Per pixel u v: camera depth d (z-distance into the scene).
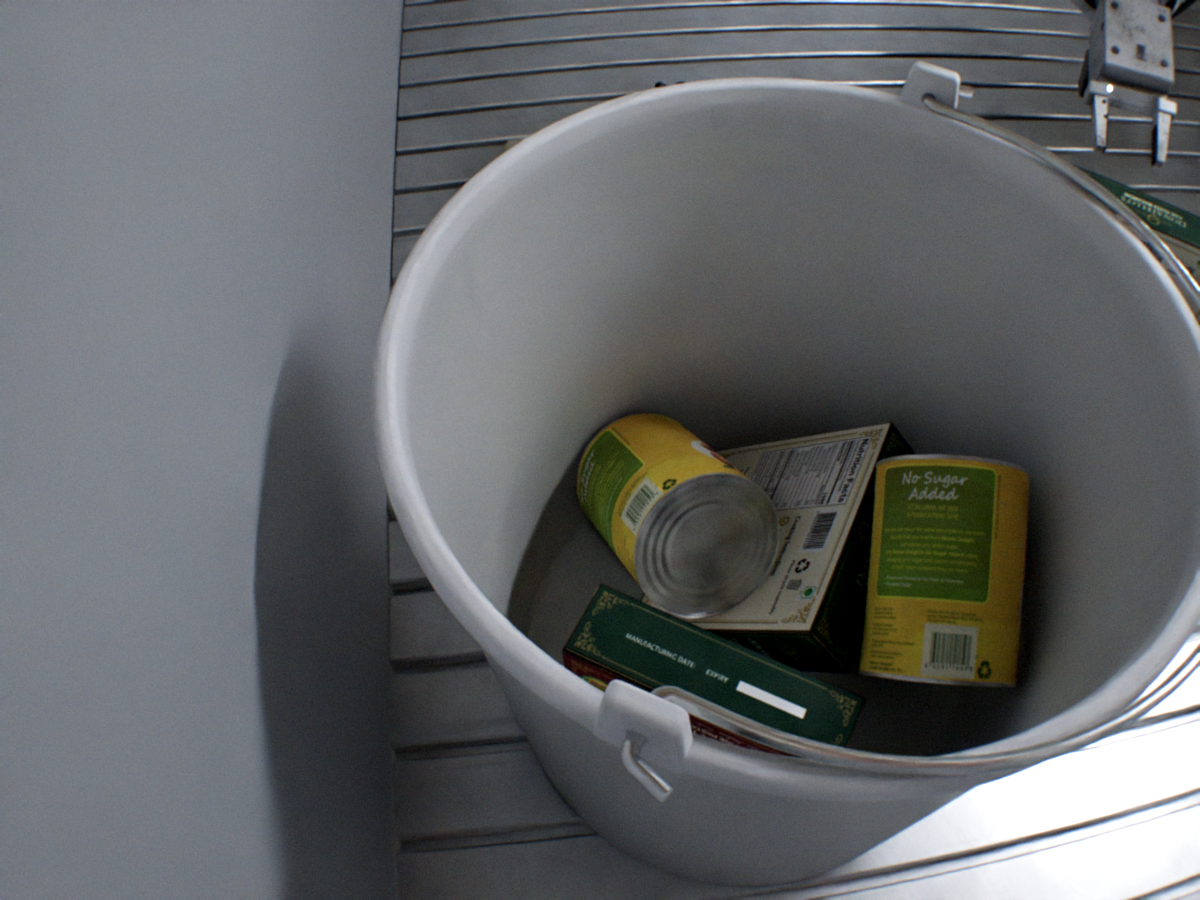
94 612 0.207
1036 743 0.250
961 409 0.501
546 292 0.452
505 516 0.504
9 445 0.175
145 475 0.246
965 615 0.417
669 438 0.513
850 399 0.555
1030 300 0.427
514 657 0.269
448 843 0.522
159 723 0.234
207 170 0.315
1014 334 0.445
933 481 0.432
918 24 0.946
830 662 0.462
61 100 0.202
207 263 0.311
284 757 0.339
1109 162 0.824
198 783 0.254
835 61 0.901
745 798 0.293
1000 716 0.449
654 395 0.561
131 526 0.234
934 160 0.418
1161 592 0.308
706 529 0.474
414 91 0.880
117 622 0.218
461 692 0.560
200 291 0.303
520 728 0.547
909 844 0.504
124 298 0.240
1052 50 0.930
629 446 0.518
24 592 0.176
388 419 0.314
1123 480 0.383
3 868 0.148
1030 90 0.884
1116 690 0.257
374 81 0.731
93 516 0.212
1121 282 0.369
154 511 0.250
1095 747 0.528
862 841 0.377
